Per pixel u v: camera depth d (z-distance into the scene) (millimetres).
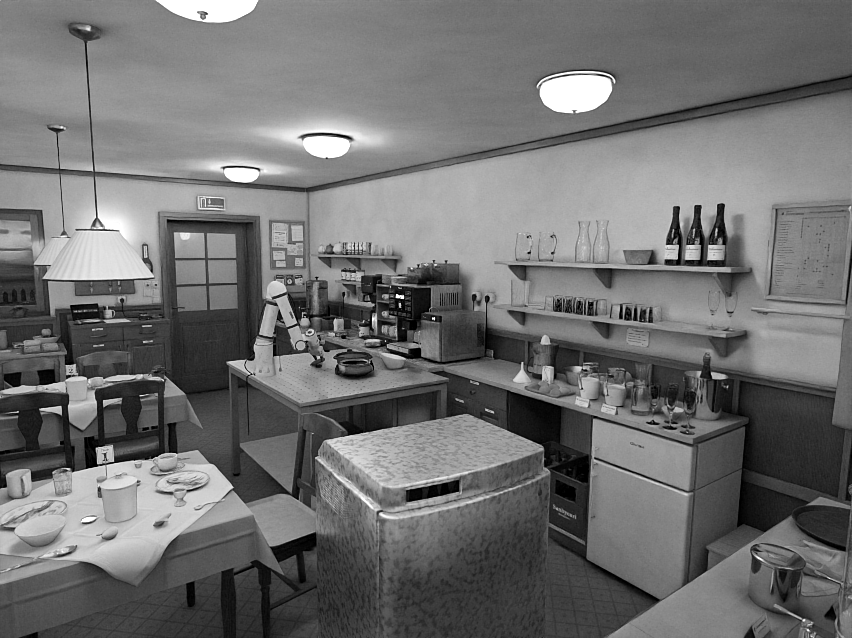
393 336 4812
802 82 2473
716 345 2835
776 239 2676
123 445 3536
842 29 1885
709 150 2911
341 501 2073
